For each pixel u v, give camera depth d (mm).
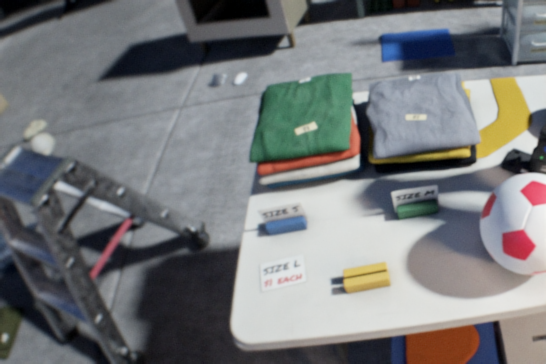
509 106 1232
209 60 2718
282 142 951
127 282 1580
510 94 1269
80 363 1312
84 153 2096
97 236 1722
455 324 836
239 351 1443
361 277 831
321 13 3136
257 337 765
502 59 2724
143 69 2678
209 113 2330
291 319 796
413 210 949
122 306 1504
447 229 953
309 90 1078
